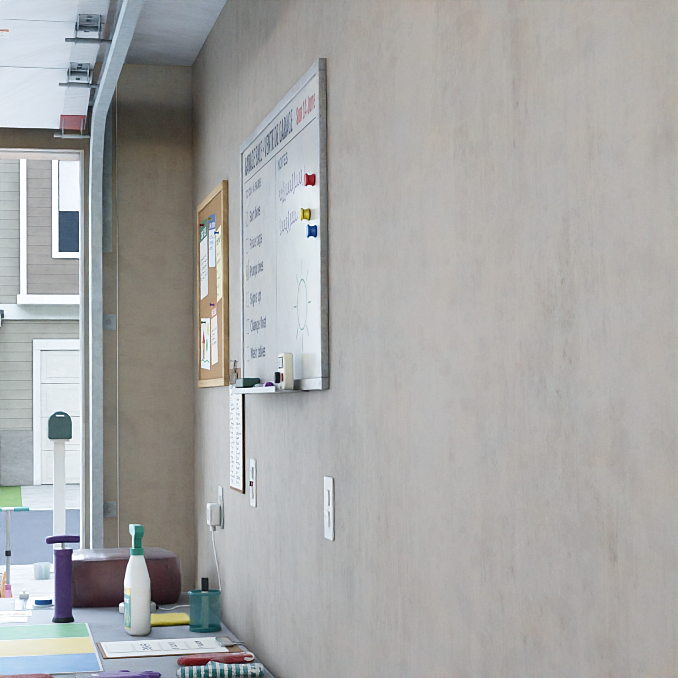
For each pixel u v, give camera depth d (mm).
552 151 1644
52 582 11009
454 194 2009
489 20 1861
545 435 1667
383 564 2395
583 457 1556
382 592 2402
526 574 1729
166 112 4920
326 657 2831
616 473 1471
